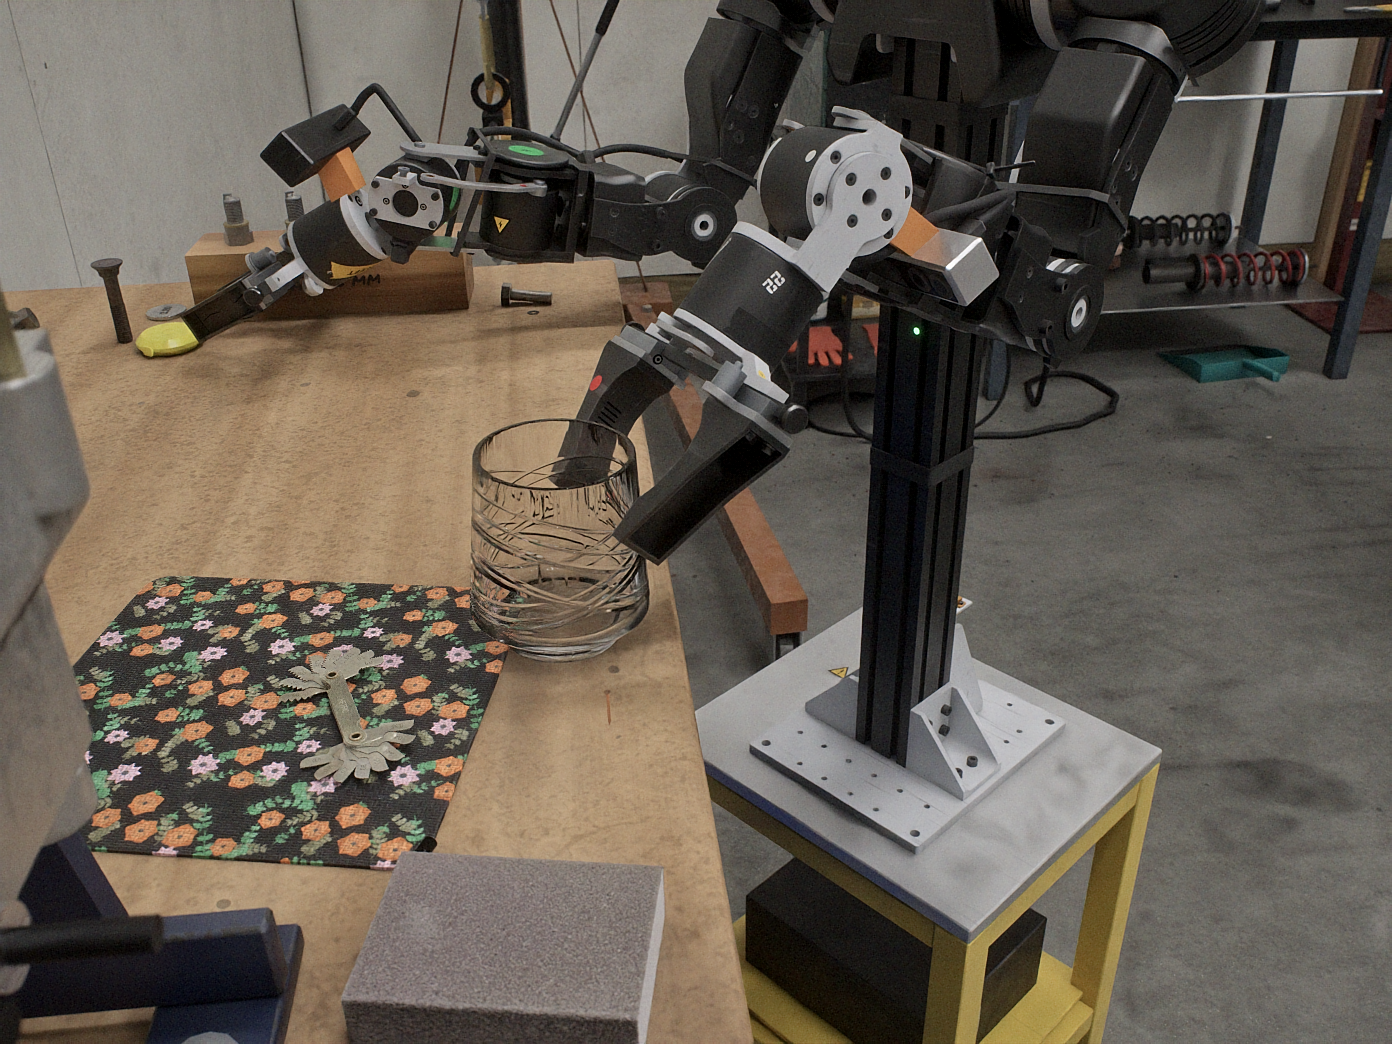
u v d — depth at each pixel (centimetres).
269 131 273.3
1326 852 174.0
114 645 63.7
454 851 50.9
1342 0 291.3
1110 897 128.3
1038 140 77.4
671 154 102.8
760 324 59.5
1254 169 343.1
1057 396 309.4
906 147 62.4
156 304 109.2
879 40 89.7
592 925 43.9
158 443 84.7
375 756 55.2
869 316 318.0
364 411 88.7
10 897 26.3
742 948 142.1
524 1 313.1
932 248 63.0
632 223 96.3
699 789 53.9
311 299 105.4
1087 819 113.0
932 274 62.3
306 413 88.6
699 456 56.3
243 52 254.8
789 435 56.1
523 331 101.8
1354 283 303.1
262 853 50.7
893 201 59.7
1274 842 175.8
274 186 274.6
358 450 83.3
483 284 112.2
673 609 66.3
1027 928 130.8
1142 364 326.1
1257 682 207.8
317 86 317.3
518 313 105.5
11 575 23.8
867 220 59.5
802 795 116.4
